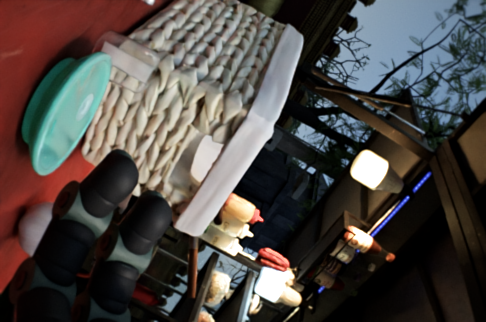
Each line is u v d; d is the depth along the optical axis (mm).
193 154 402
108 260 117
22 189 313
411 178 1687
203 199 398
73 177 456
